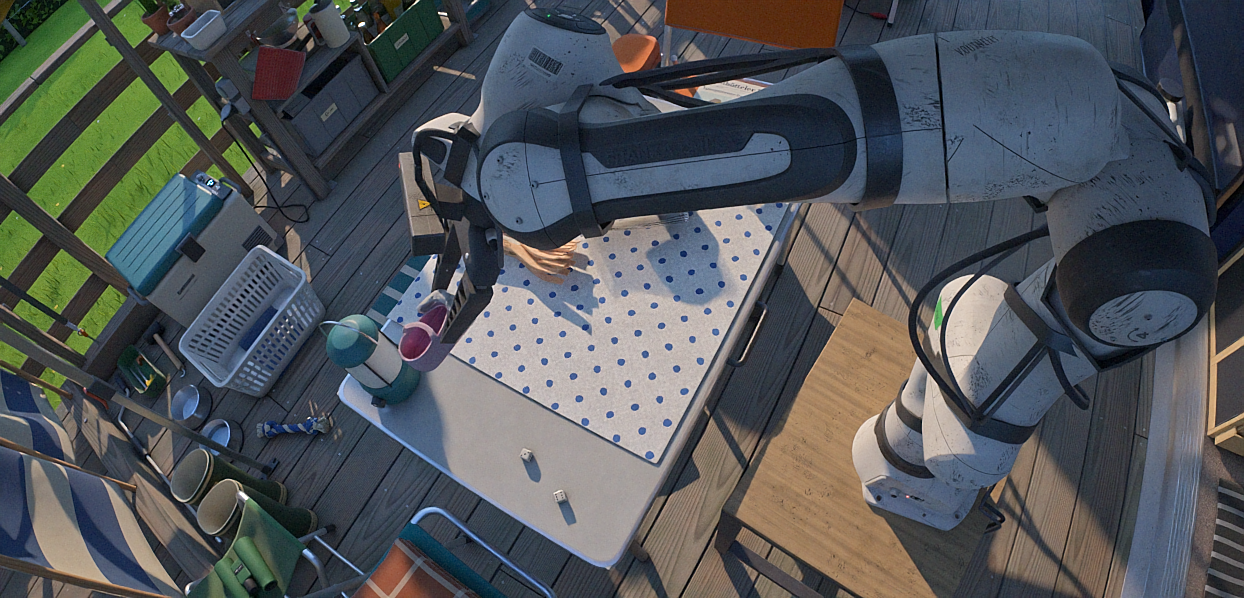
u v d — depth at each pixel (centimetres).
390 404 100.1
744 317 98.6
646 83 44.7
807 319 171.3
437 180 226.9
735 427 157.7
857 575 78.7
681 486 151.4
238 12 173.7
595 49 44.7
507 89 46.4
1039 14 231.7
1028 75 27.2
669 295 102.9
